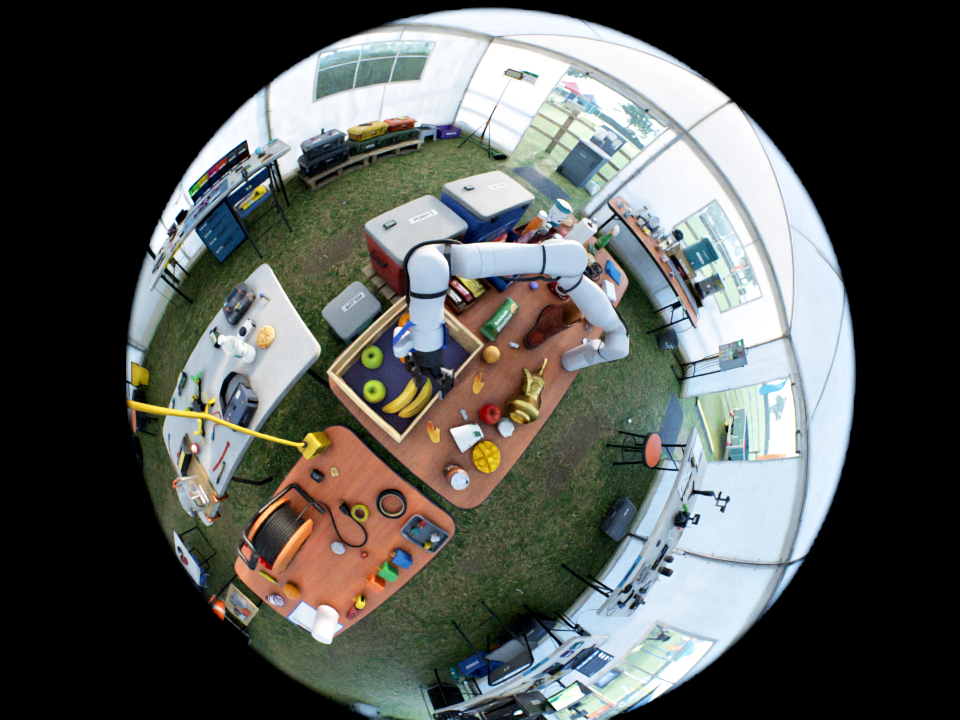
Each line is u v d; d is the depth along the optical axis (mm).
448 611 1122
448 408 767
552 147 2823
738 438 2824
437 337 445
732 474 1212
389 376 705
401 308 713
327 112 701
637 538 1699
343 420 1232
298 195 1235
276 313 580
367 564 536
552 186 2561
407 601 1048
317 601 378
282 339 582
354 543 544
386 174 1650
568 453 1761
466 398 796
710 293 1693
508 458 807
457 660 914
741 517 796
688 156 894
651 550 1040
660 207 1711
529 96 1307
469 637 1074
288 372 578
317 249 1309
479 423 795
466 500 723
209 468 322
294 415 1101
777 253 690
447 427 753
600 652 626
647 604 914
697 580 726
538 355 935
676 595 768
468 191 1054
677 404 2617
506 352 885
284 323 591
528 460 1625
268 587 276
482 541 1377
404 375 724
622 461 1985
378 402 650
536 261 403
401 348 422
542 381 828
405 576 573
